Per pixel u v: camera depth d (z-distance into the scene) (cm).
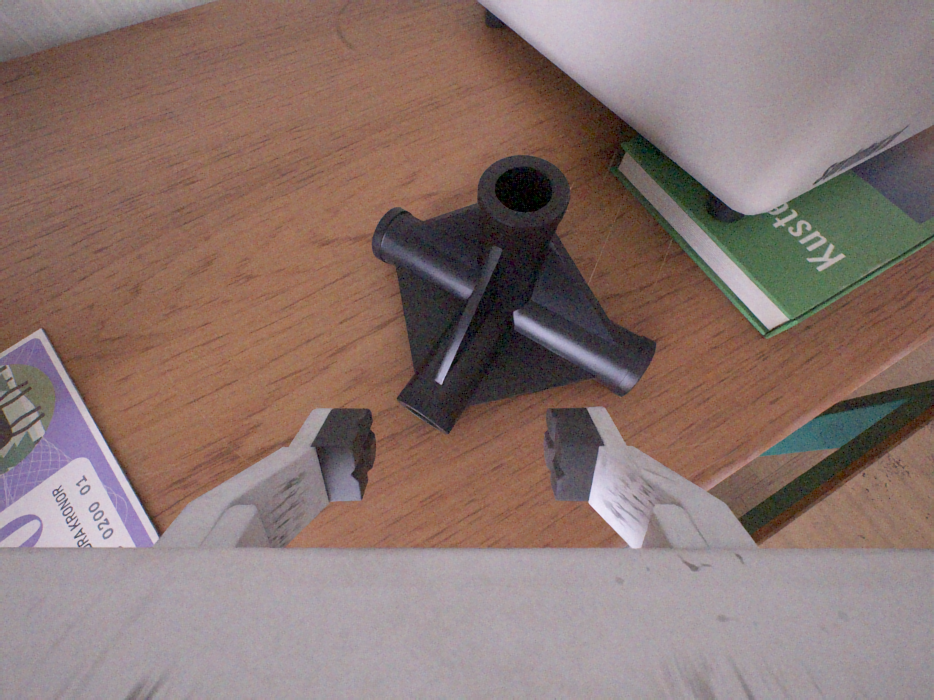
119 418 15.8
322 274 18.5
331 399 16.1
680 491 6.9
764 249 16.8
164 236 19.4
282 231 19.5
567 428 8.8
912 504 25.5
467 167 21.1
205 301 17.9
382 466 15.1
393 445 15.4
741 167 14.1
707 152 15.0
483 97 23.3
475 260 14.9
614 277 18.4
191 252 19.0
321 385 16.4
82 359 16.8
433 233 15.0
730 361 16.7
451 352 13.1
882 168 18.6
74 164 21.3
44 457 15.1
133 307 17.8
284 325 17.5
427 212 19.9
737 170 14.3
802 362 16.7
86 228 19.6
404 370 16.6
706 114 14.4
